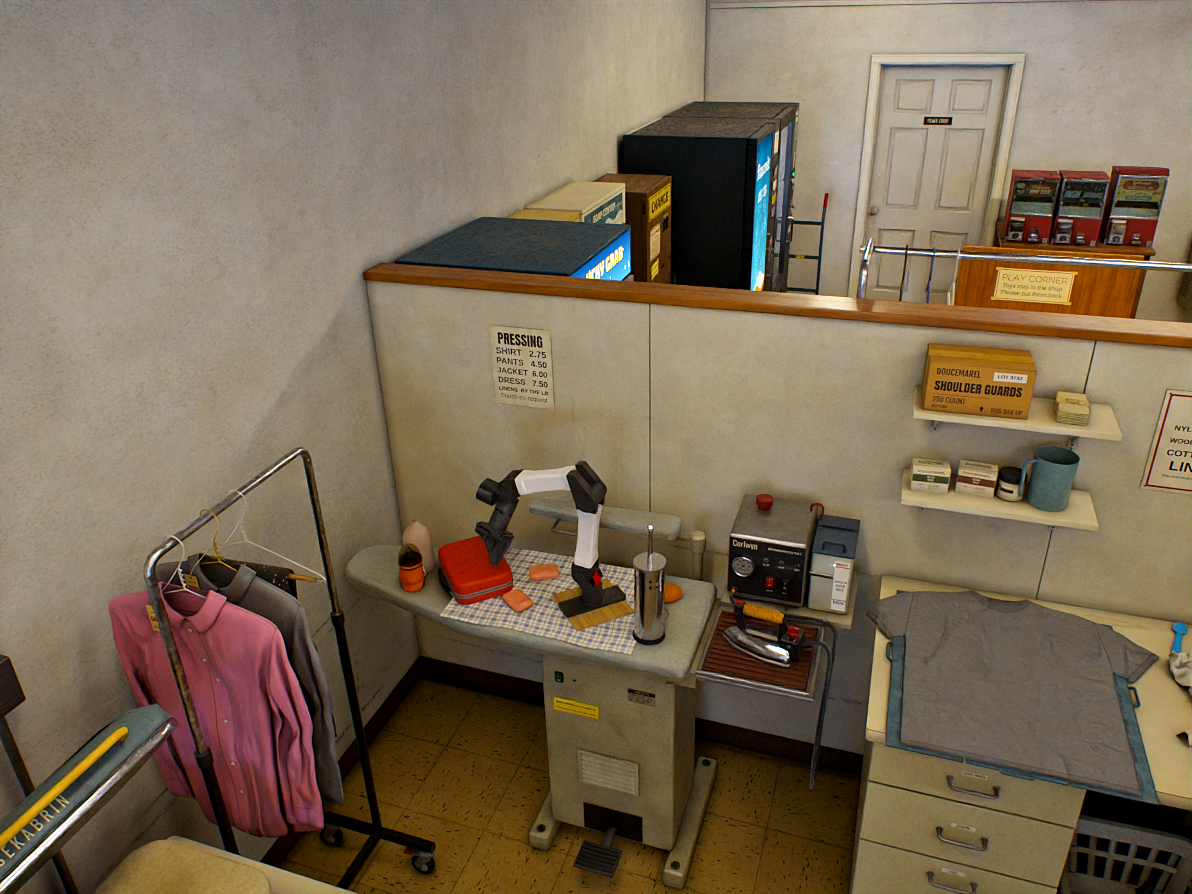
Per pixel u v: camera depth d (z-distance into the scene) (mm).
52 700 2036
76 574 2056
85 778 1556
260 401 2588
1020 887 2345
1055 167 6671
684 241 5452
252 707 2061
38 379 1904
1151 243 6160
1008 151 6708
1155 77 6239
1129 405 2395
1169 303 6812
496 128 3807
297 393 2745
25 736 1980
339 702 3184
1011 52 6452
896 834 2405
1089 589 2652
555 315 2840
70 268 1945
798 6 6772
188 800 2503
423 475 3302
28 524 1924
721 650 2539
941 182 7059
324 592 3012
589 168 4943
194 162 2242
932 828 2356
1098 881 2776
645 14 5553
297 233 2653
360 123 2884
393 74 3027
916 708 2301
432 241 3412
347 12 2750
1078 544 2604
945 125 6866
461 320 2962
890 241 7361
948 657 2471
